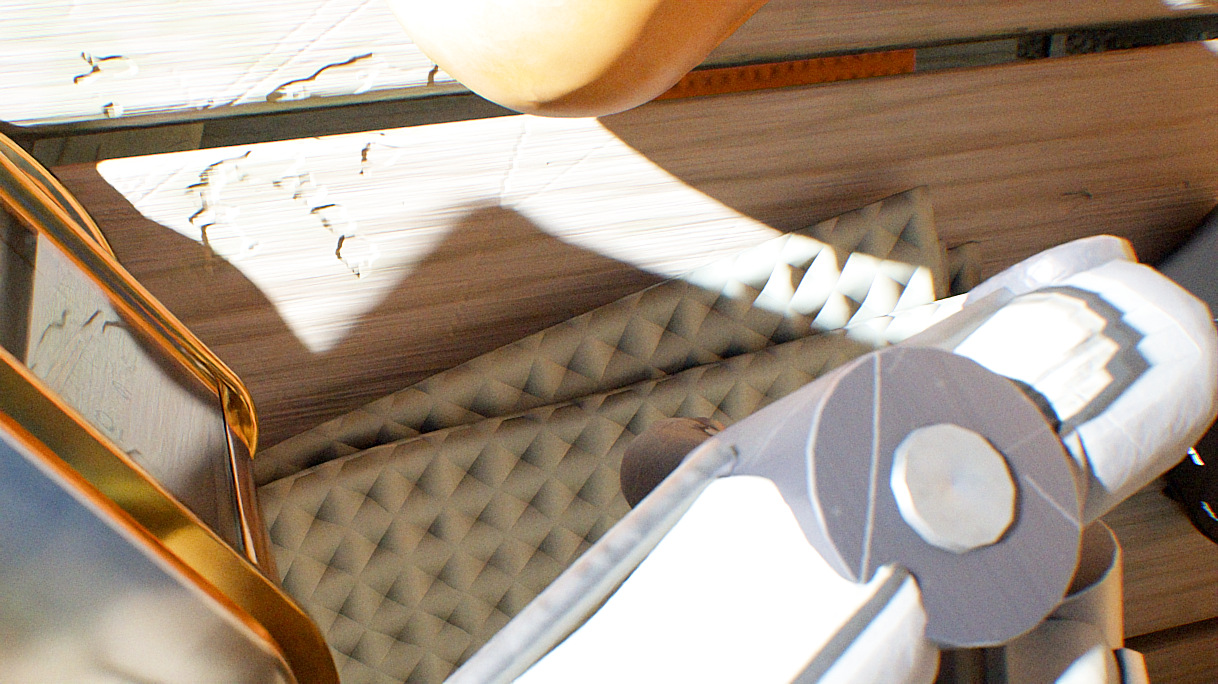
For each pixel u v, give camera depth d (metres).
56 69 0.140
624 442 0.166
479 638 0.172
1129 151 0.185
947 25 0.170
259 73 0.147
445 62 0.122
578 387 0.164
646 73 0.112
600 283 0.169
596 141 0.161
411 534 0.162
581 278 0.168
